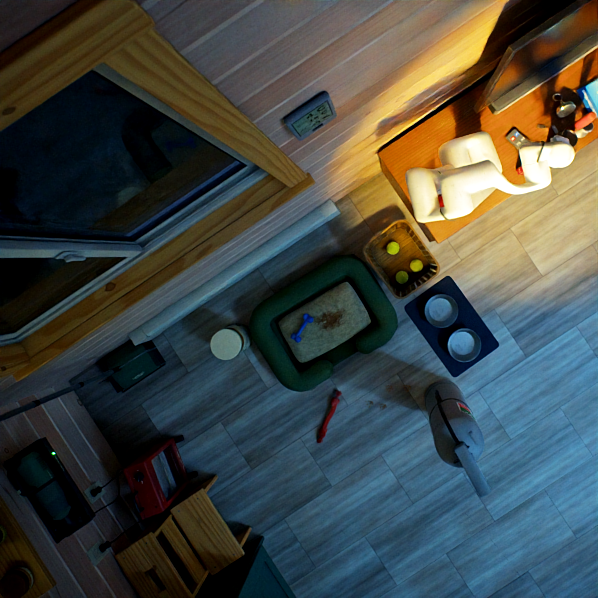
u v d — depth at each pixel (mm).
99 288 1704
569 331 2584
